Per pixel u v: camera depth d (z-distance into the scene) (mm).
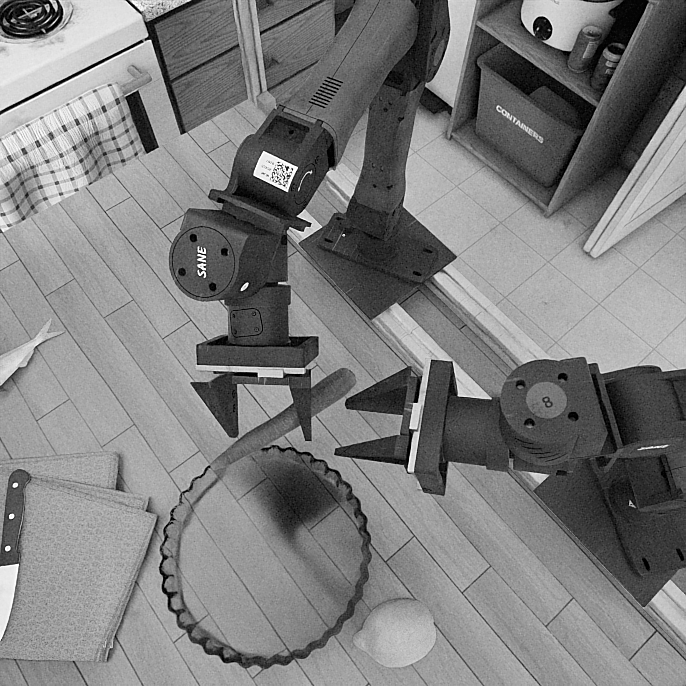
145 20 1344
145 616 769
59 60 1258
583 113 2227
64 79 1311
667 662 749
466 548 809
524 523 824
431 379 496
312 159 501
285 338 541
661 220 2199
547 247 2141
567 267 2102
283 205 498
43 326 954
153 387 912
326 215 1062
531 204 2228
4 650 724
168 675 739
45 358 932
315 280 1001
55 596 750
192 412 894
